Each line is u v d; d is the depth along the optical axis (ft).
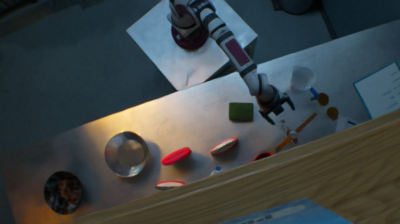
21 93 7.640
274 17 7.395
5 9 7.695
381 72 4.147
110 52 7.580
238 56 2.928
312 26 7.309
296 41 7.295
